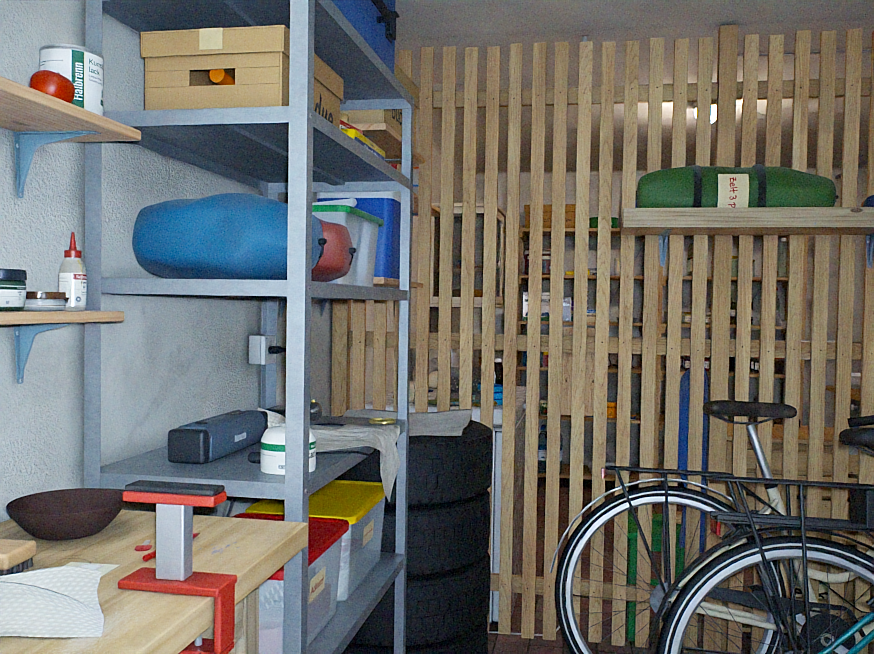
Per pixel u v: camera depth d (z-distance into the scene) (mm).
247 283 1512
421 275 3029
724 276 2830
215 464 1678
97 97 1356
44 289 1468
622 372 2903
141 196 1782
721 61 2812
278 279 1626
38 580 939
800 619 2517
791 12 2691
